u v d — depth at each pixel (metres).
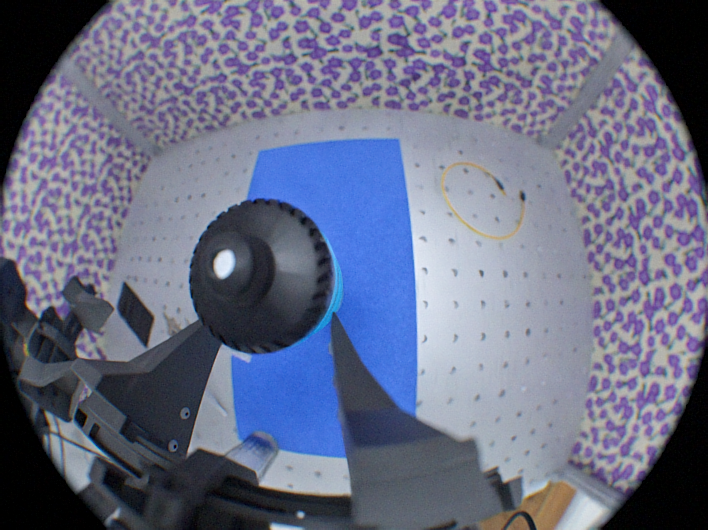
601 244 0.257
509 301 0.302
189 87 0.294
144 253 0.374
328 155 0.386
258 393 0.289
